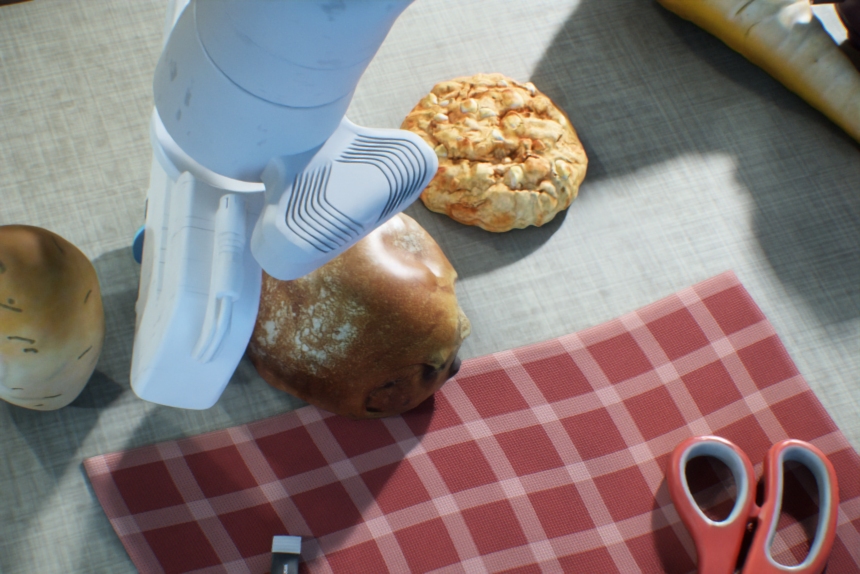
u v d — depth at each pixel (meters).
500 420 0.822
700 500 0.808
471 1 0.965
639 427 0.827
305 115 0.686
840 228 0.901
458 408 0.824
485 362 0.839
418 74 0.934
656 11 0.972
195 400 0.749
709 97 0.941
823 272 0.885
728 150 0.922
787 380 0.847
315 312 0.783
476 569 0.780
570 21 0.963
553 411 0.827
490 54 0.945
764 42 0.927
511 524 0.794
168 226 0.755
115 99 0.907
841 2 0.920
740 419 0.834
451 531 0.789
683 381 0.842
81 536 0.774
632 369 0.843
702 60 0.955
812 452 0.813
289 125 0.689
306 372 0.789
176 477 0.792
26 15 0.933
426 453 0.810
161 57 0.717
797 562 0.796
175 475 0.793
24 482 0.786
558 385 0.835
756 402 0.839
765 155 0.923
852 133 0.921
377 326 0.781
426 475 0.803
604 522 0.798
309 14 0.636
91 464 0.792
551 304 0.861
